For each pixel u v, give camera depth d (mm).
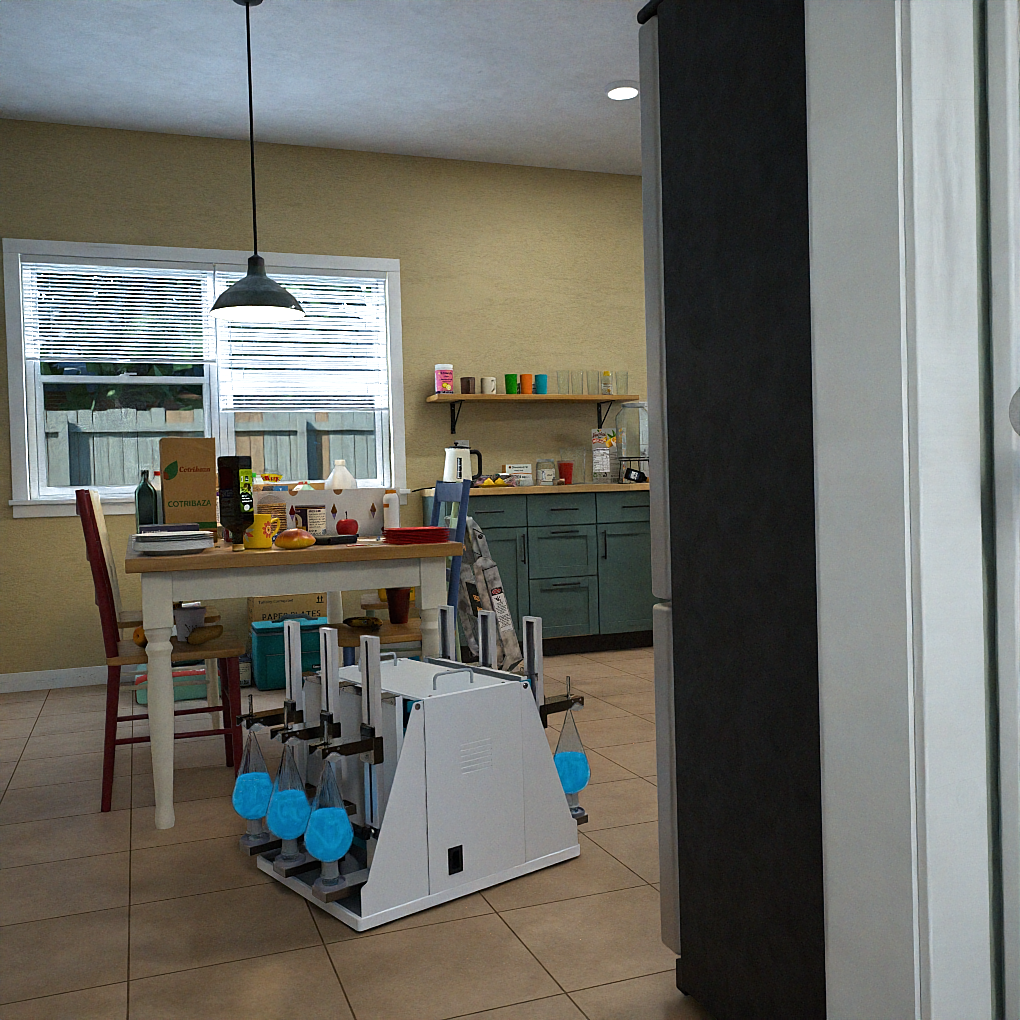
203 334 5107
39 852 2638
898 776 920
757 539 1514
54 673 4881
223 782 3222
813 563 1391
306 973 1936
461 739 2256
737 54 1522
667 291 1742
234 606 5184
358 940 2071
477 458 5633
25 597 4847
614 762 3324
